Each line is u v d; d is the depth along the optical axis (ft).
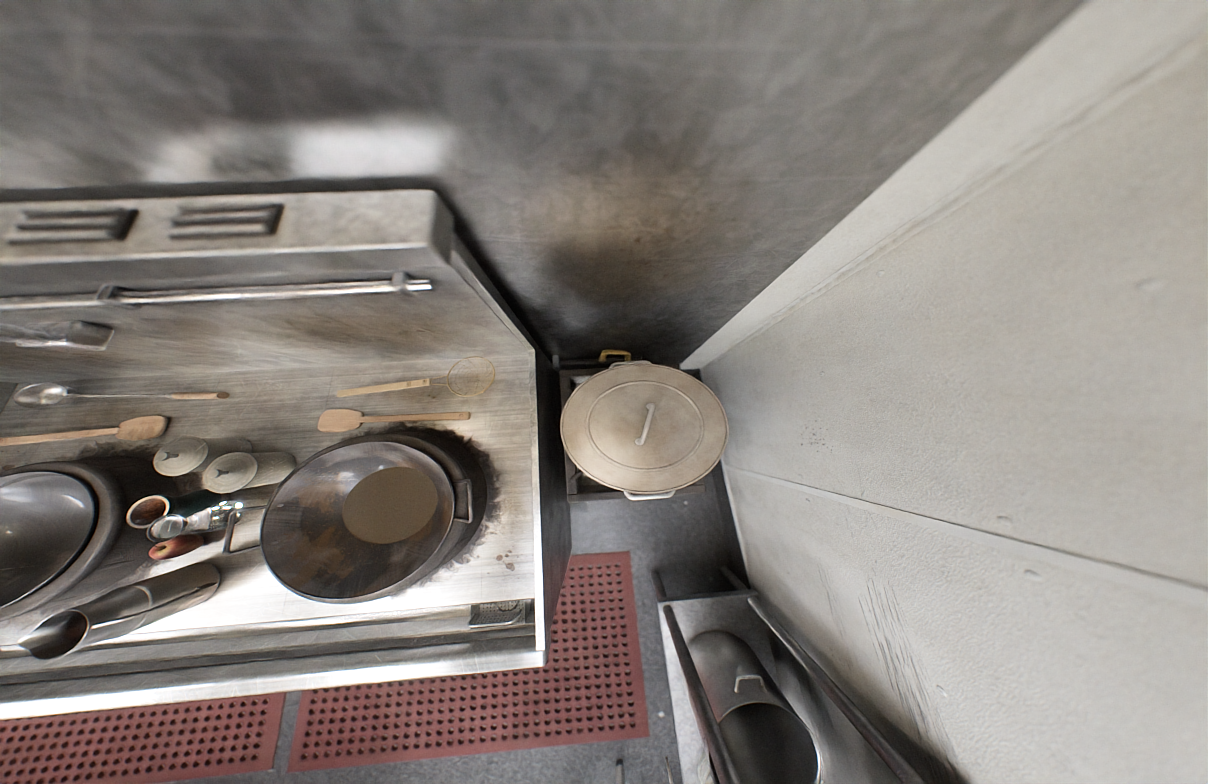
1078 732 1.102
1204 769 0.864
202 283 1.220
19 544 1.979
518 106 0.818
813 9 0.664
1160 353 0.864
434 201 1.010
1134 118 0.866
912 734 1.762
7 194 0.975
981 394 1.278
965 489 1.372
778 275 1.861
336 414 2.335
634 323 2.523
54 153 0.859
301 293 1.218
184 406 2.372
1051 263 1.048
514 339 2.159
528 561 2.057
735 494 3.879
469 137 0.892
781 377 2.651
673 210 1.247
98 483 1.922
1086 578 1.045
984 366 1.258
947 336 1.378
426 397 2.434
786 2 0.650
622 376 1.901
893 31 0.711
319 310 1.519
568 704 3.639
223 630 2.079
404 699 3.626
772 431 2.881
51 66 0.673
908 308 1.534
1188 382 0.828
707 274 1.791
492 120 0.849
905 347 1.569
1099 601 1.022
